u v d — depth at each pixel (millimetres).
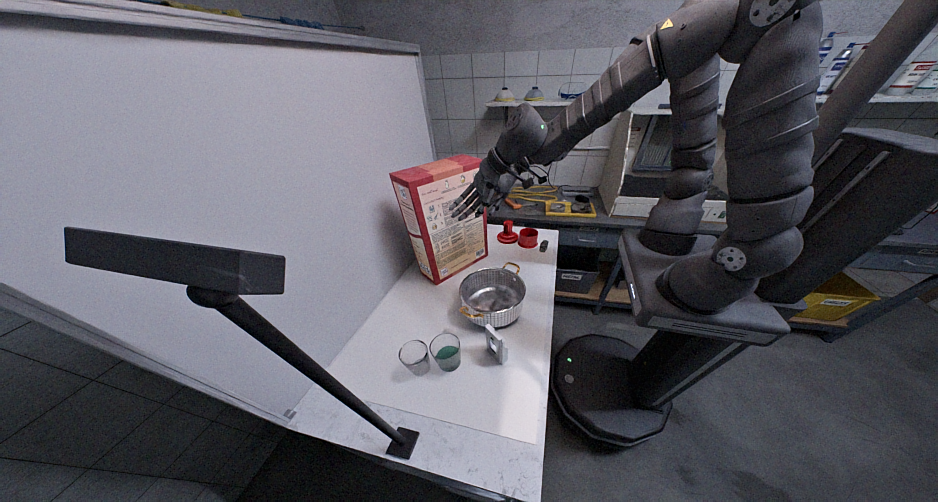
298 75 517
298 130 534
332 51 583
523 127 472
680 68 358
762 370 1505
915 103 1161
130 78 319
